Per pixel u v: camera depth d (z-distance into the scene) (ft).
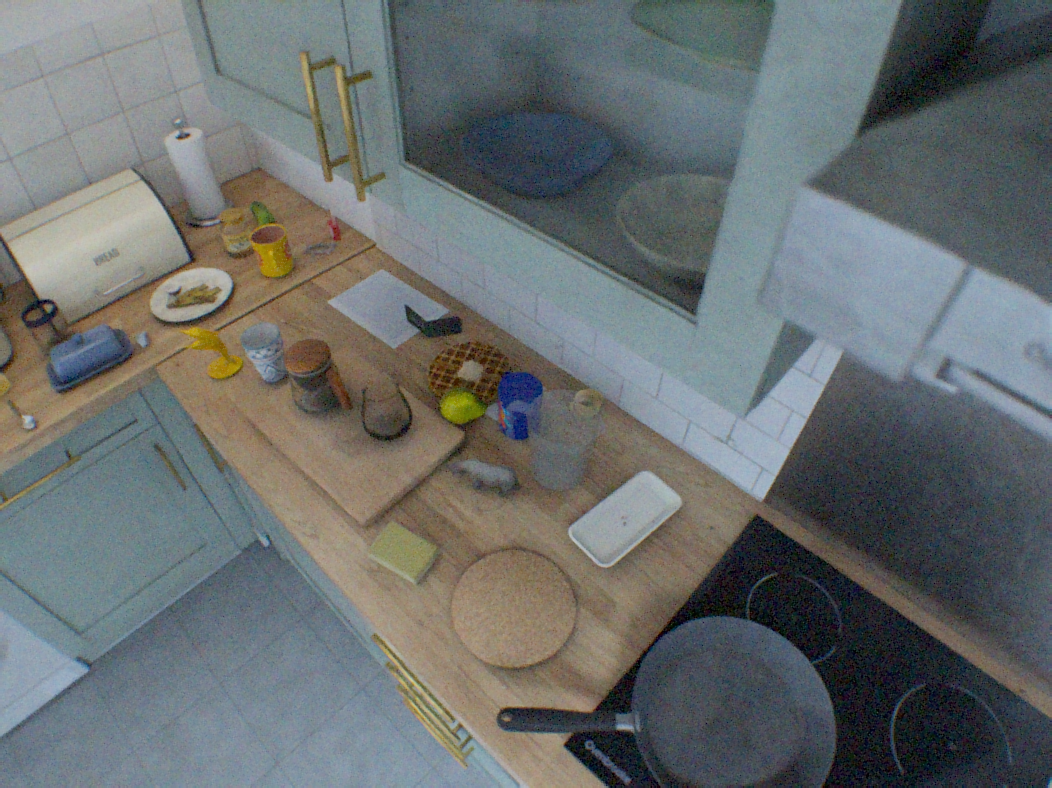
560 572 3.206
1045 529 2.345
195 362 4.266
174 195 5.636
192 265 5.035
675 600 3.146
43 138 4.506
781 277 1.025
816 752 2.536
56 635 4.894
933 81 1.273
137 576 5.336
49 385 4.106
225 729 5.309
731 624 2.903
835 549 3.328
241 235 4.952
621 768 2.594
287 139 2.982
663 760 2.600
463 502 3.536
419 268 4.913
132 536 5.069
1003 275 0.773
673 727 2.695
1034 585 2.507
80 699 5.387
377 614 3.082
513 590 3.137
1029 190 0.785
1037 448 2.214
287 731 5.329
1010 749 2.556
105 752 5.083
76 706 5.339
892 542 3.006
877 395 2.646
